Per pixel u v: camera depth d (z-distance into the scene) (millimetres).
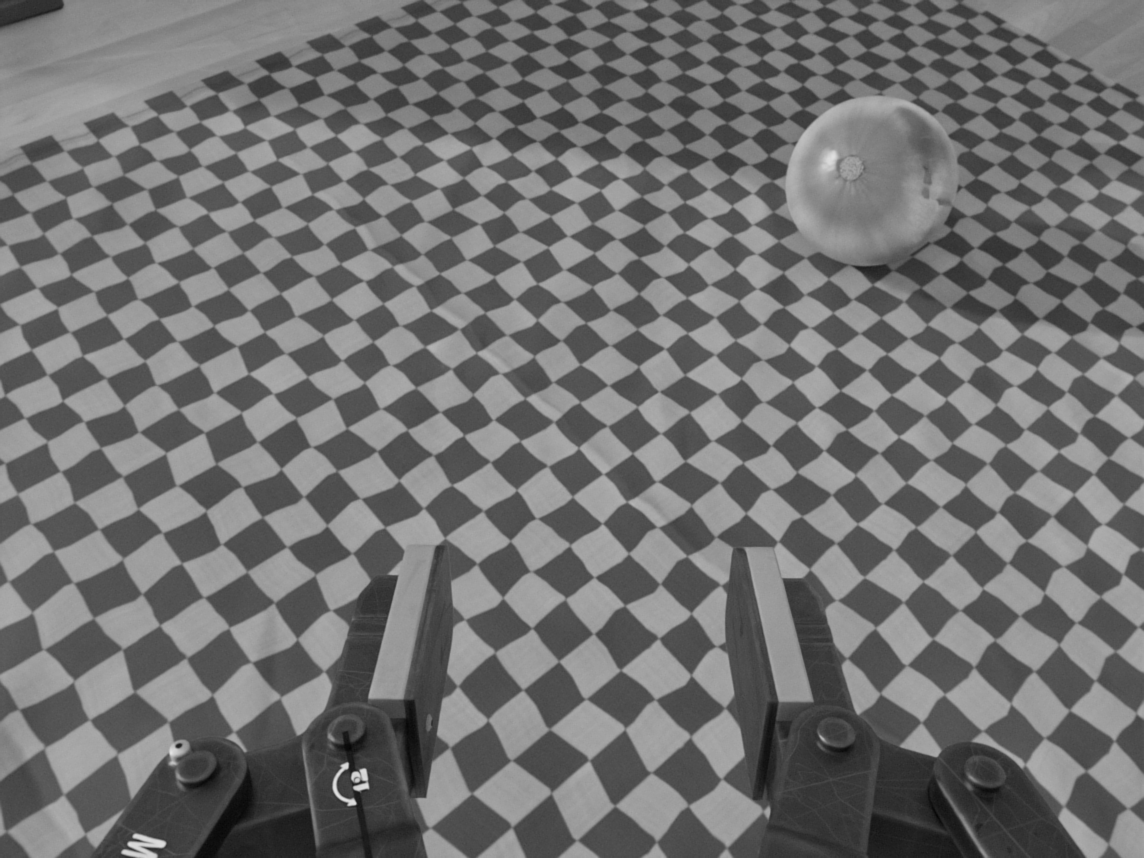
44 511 350
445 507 366
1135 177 530
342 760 127
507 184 482
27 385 383
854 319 445
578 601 347
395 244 449
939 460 399
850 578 362
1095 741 331
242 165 474
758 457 392
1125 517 390
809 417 407
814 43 585
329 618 335
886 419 410
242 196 460
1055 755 327
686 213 480
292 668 323
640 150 507
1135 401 428
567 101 528
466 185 479
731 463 389
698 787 310
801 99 548
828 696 144
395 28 557
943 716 332
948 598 360
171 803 121
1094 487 398
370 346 411
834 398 415
